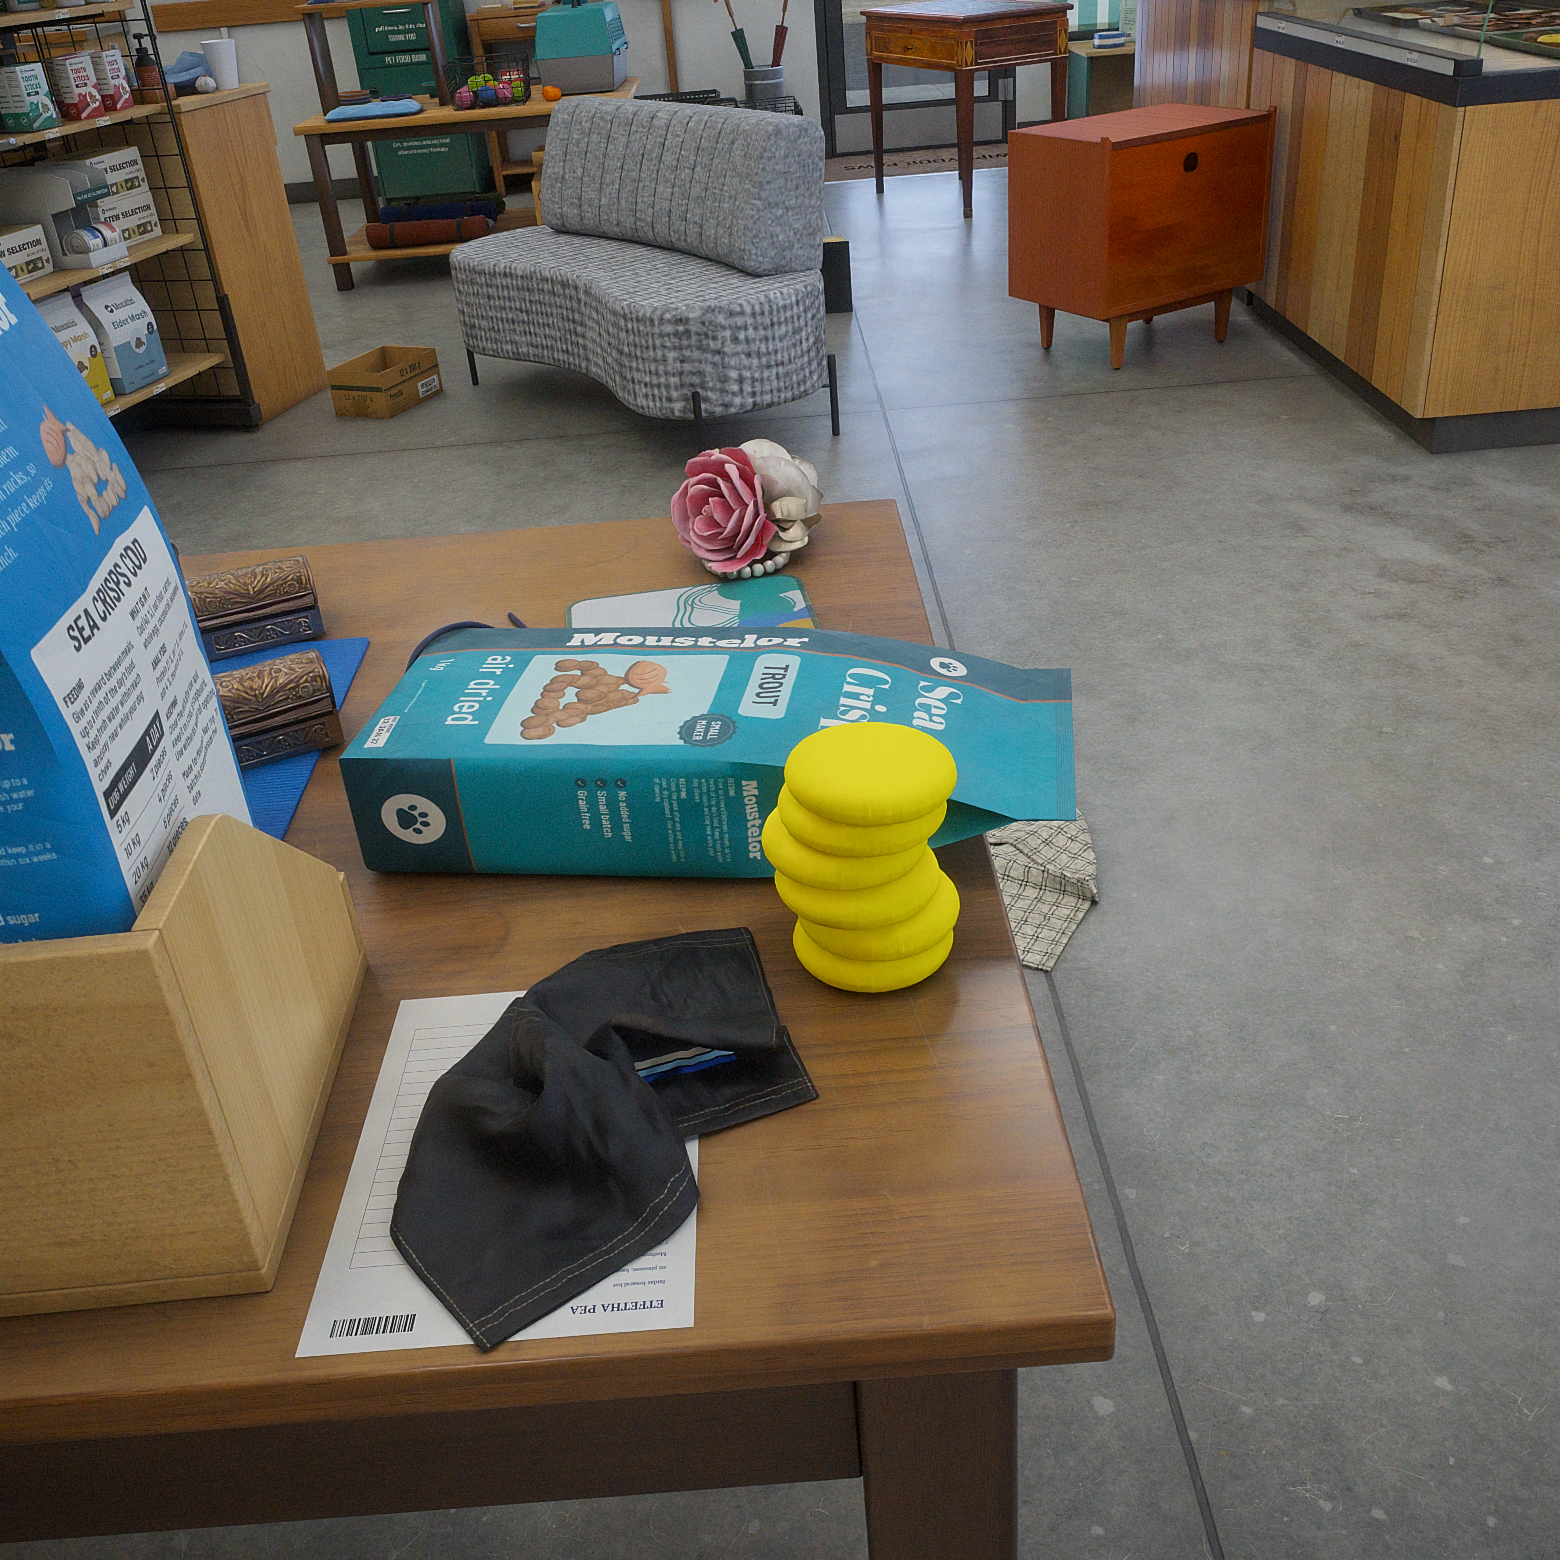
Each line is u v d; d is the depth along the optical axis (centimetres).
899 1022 79.8
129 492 68.5
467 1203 70.4
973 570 309.9
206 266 416.6
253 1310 66.3
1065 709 97.2
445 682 97.9
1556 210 321.4
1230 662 266.5
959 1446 72.0
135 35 393.2
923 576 309.1
